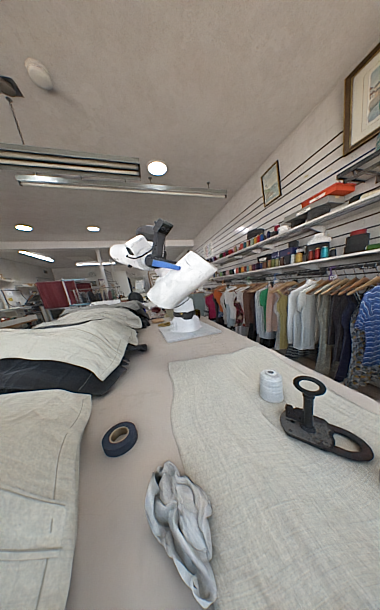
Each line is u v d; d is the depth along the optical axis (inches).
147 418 12.42
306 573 5.36
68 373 15.91
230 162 68.53
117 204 93.92
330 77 41.84
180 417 12.19
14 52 33.10
